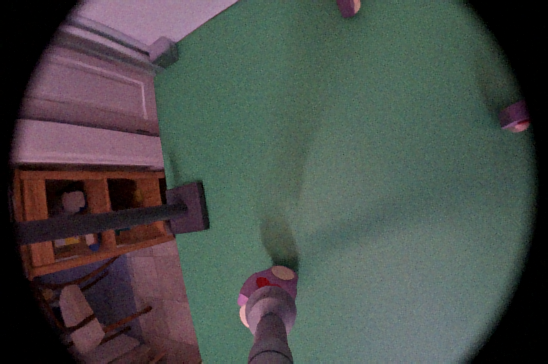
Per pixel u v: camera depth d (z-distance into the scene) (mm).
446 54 169
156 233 1330
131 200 1435
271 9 240
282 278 215
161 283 1530
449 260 174
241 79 260
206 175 288
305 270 231
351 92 206
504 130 153
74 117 896
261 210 253
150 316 1616
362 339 206
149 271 1587
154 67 307
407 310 189
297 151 232
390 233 195
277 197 243
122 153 998
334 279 218
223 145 274
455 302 171
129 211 222
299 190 232
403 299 190
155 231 1333
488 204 160
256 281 200
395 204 193
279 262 244
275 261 247
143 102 1242
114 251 1026
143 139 1109
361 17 199
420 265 184
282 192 241
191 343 1423
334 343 219
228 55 268
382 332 198
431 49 174
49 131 738
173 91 312
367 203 203
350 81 206
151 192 1339
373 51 196
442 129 174
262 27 246
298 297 236
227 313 279
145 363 1578
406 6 180
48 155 731
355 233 208
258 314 127
